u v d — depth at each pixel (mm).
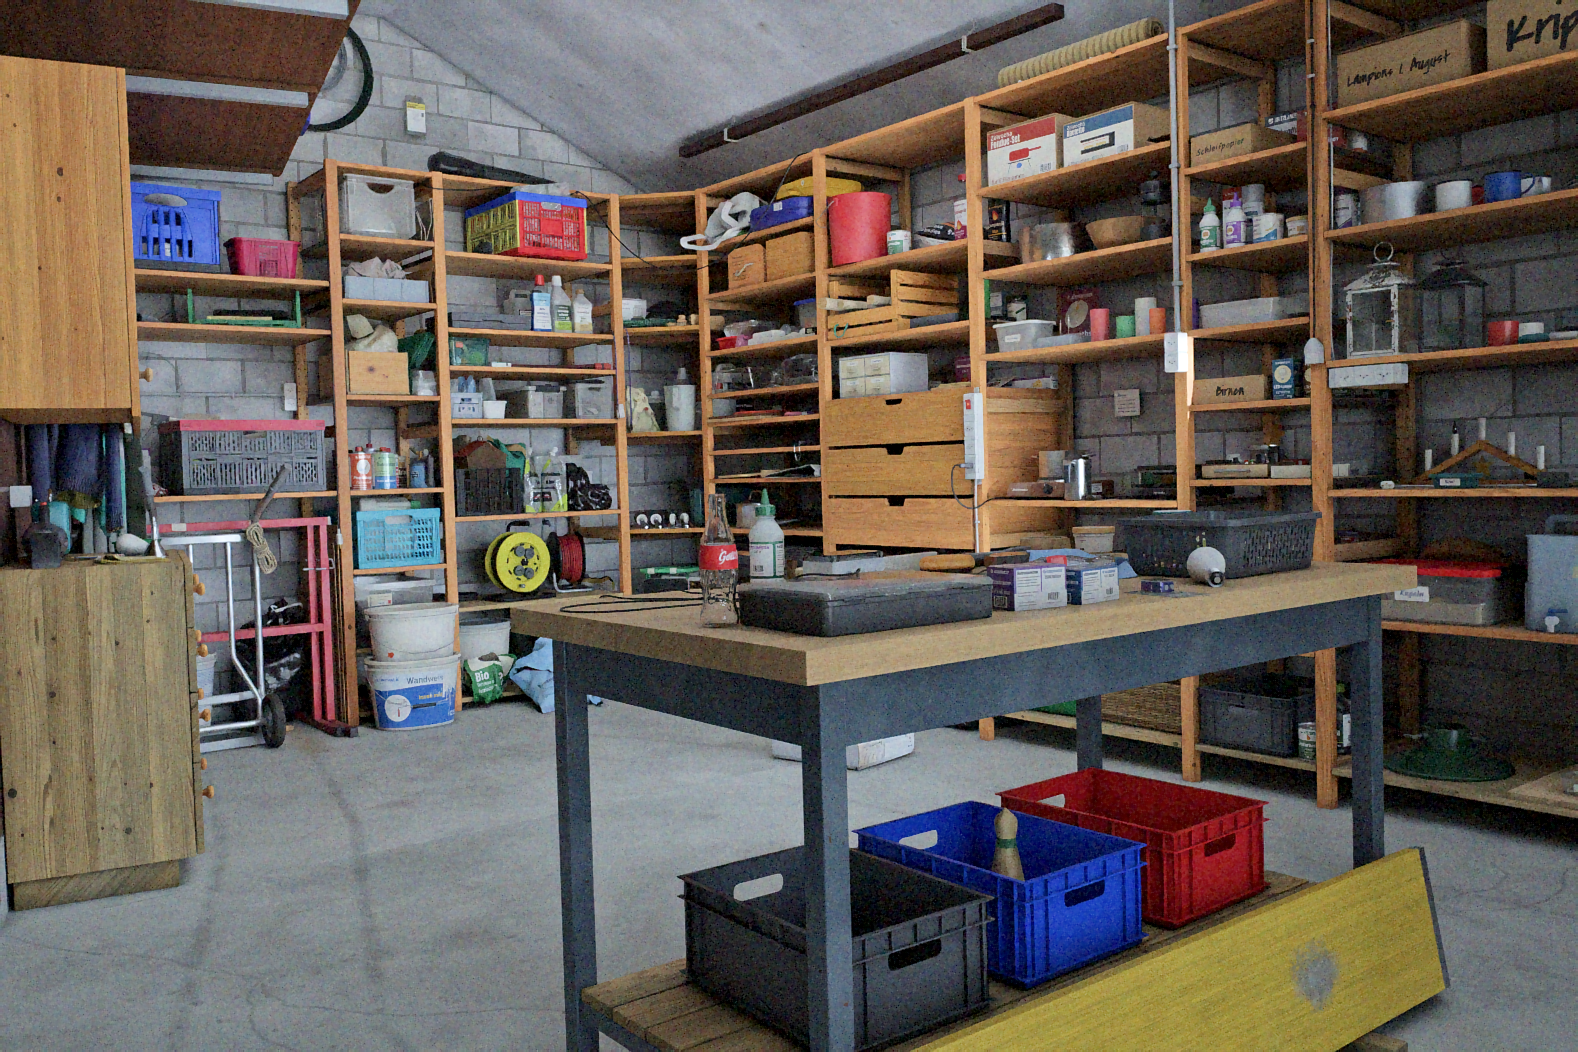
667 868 3225
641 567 6657
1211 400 3847
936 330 4734
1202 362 4441
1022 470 4761
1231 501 4091
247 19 3529
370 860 3366
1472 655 3772
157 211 4769
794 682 1476
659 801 3884
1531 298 3604
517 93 6064
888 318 4930
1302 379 3687
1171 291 4526
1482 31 3327
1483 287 3380
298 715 5366
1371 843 2313
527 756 4560
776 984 1845
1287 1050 1991
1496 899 2832
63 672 3066
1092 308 4651
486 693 5517
